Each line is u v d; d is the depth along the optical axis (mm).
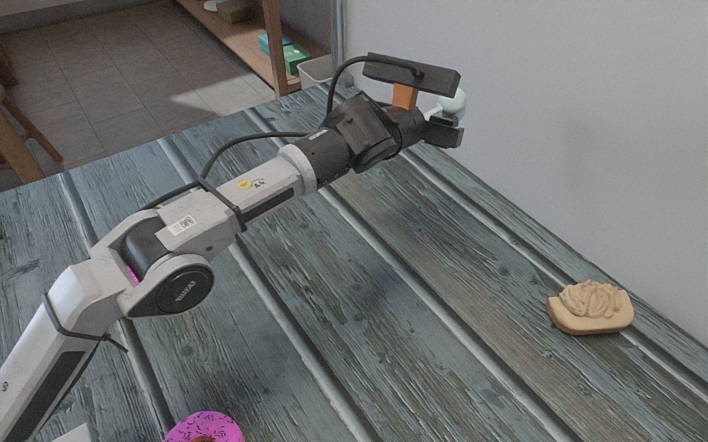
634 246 707
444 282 762
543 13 669
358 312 723
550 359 666
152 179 944
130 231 430
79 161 2275
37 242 827
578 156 722
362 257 799
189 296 423
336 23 1086
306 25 2794
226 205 435
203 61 2977
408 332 698
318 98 1153
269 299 740
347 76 1174
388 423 605
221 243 438
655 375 649
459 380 645
